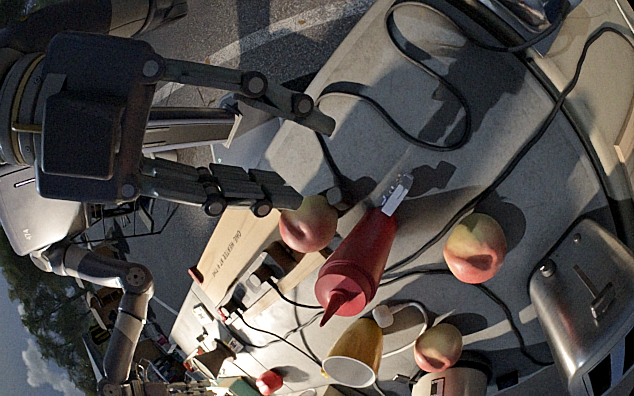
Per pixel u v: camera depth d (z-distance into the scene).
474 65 0.201
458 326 0.290
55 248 0.342
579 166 0.151
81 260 0.386
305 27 0.967
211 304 0.607
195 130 0.807
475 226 0.208
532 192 0.202
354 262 0.174
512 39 0.165
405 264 0.305
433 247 0.287
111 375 0.262
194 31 1.302
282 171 0.369
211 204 0.129
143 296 0.451
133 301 0.417
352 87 0.284
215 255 0.493
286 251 0.383
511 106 0.192
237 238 0.439
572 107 0.141
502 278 0.243
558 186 0.178
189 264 2.034
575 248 0.142
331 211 0.301
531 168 0.197
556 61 0.132
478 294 0.265
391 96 0.264
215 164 0.162
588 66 0.096
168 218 2.007
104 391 0.222
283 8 0.980
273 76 1.125
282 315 0.466
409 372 0.355
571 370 0.061
